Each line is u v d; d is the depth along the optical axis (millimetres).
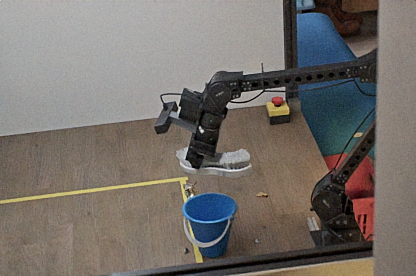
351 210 2499
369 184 4005
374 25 6004
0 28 3103
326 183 2443
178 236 2676
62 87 3229
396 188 834
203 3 3144
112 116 3304
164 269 1345
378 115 854
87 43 3163
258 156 3038
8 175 3046
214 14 3167
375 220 912
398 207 836
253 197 2827
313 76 2304
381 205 885
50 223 2782
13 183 3000
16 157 3147
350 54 4273
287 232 2655
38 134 3279
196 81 3278
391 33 787
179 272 1342
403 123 790
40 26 3115
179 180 2942
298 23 4654
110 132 3254
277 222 2702
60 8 3094
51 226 2768
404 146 796
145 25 3157
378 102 849
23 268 2596
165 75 3253
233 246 2615
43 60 3174
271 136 3148
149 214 2786
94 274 2548
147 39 3182
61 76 3209
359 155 2430
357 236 2484
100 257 2614
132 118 3317
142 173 2997
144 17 3143
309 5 5428
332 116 4005
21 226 2779
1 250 2679
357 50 5687
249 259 1352
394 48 785
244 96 3328
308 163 2977
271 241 2623
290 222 2698
